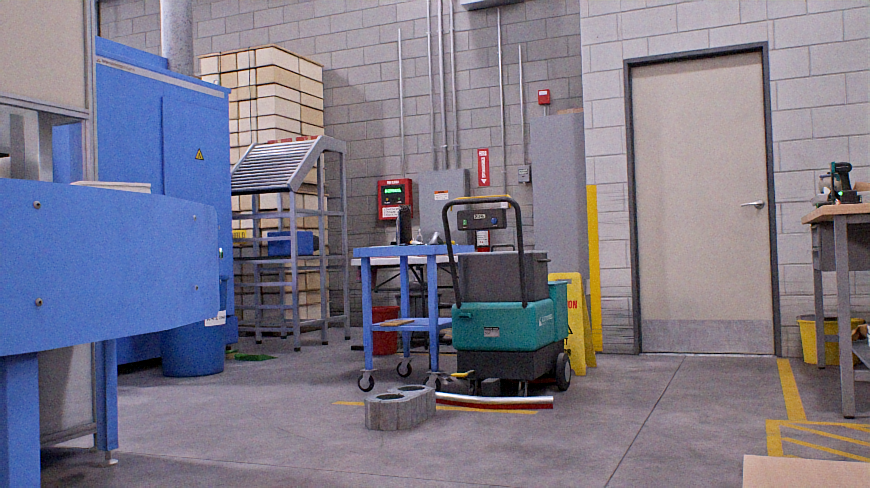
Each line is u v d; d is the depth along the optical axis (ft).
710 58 17.259
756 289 16.845
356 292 27.061
